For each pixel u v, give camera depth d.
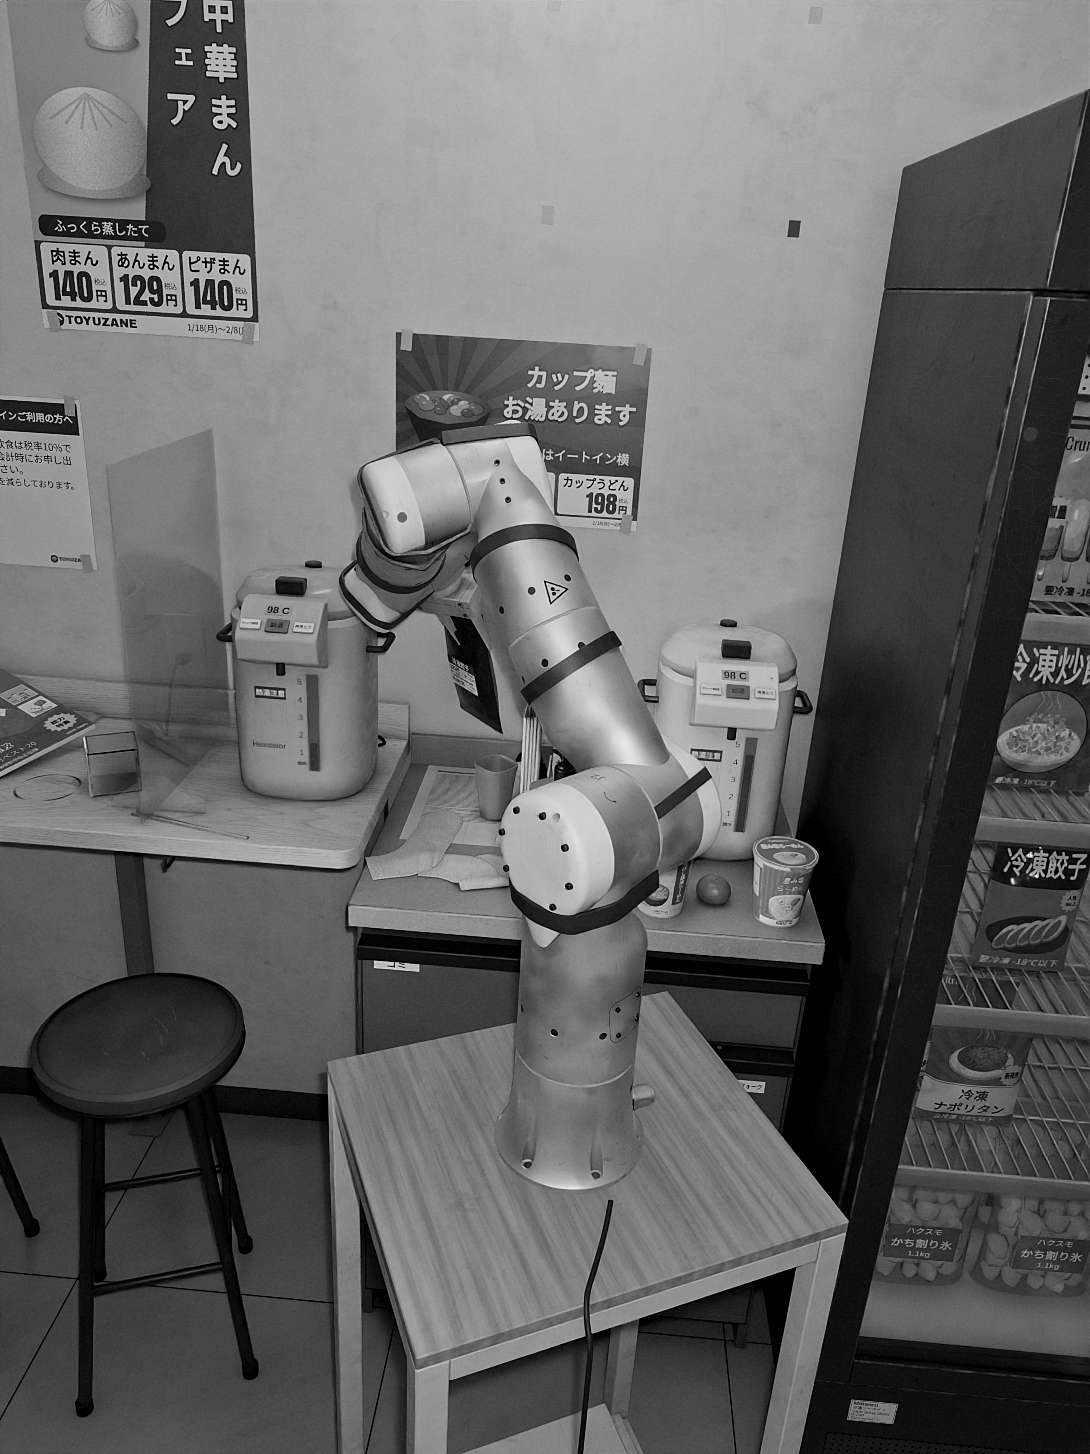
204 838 1.628
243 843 1.622
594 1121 1.072
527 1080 1.078
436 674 1.980
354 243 1.713
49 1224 2.099
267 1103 2.384
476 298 1.733
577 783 0.980
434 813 1.848
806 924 1.592
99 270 1.751
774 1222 1.061
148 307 1.768
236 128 1.661
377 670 1.816
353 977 2.246
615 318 1.732
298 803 1.751
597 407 1.784
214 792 1.771
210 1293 1.979
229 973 2.261
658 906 1.576
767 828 1.743
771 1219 1.064
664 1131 1.167
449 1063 1.248
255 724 1.712
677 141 1.632
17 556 1.943
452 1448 1.742
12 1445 1.707
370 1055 1.253
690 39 1.581
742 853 1.744
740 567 1.872
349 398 1.804
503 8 1.581
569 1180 1.080
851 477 1.803
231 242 1.723
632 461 1.814
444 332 1.756
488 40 1.597
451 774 2.002
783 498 1.823
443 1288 0.970
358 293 1.741
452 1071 1.236
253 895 2.185
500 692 1.986
